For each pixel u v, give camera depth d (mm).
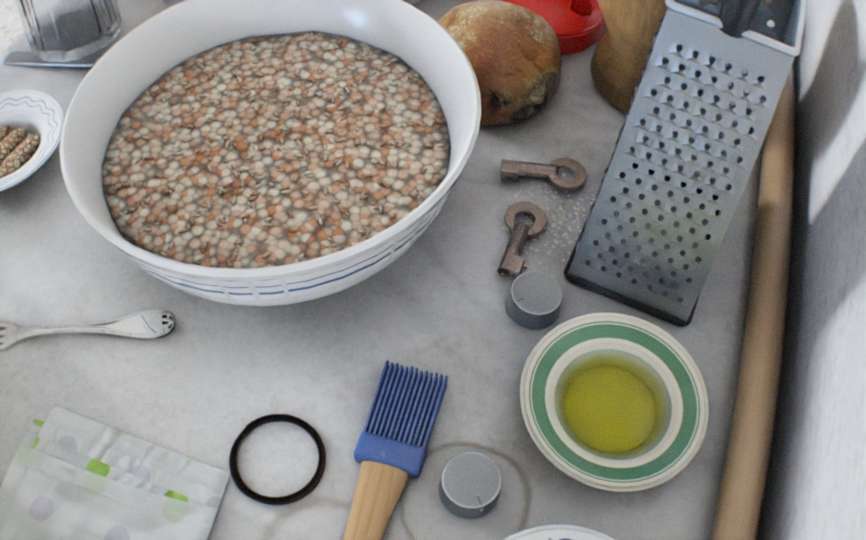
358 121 453
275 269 352
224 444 399
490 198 496
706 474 391
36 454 386
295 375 423
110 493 376
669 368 405
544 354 407
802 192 503
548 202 495
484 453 399
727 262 471
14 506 368
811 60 555
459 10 518
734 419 394
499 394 418
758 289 436
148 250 400
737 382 412
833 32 502
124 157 437
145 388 416
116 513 370
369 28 490
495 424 408
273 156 438
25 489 374
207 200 416
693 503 382
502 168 498
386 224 414
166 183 427
